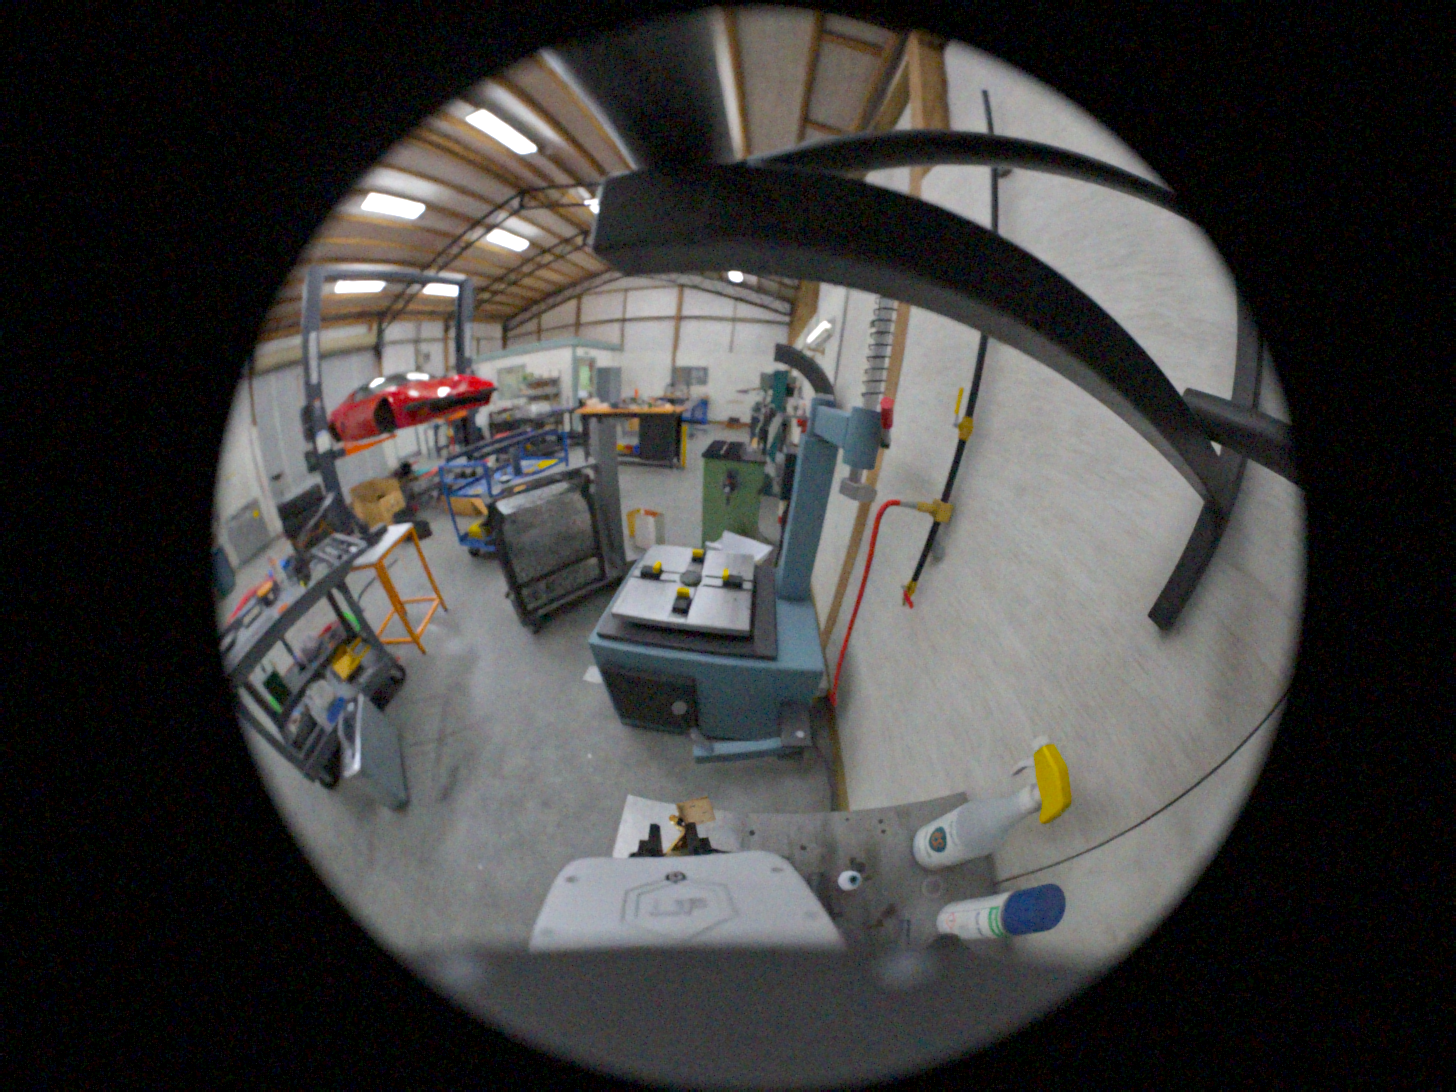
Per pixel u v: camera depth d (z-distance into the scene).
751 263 0.070
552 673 1.399
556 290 6.979
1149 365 0.050
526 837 0.671
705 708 1.104
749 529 2.506
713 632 0.976
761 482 2.305
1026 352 0.080
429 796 0.598
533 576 1.512
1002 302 0.057
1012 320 0.060
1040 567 0.379
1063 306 0.052
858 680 1.112
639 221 0.051
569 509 1.585
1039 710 0.323
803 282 5.177
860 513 1.333
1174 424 0.058
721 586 1.134
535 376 5.980
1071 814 0.188
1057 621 0.329
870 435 0.645
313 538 0.999
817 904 0.061
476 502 2.708
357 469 3.376
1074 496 0.312
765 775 1.134
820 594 1.917
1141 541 0.196
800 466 0.999
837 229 0.053
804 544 1.142
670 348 8.431
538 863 0.600
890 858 0.306
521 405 6.634
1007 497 0.469
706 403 9.168
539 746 1.035
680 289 7.334
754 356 8.490
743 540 2.366
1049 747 0.203
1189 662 0.107
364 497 1.908
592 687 1.388
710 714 1.127
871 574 1.140
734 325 8.087
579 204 2.497
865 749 0.918
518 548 1.383
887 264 0.057
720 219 0.052
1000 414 0.474
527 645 1.513
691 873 0.080
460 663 1.252
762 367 8.664
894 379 0.997
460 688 1.124
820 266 0.066
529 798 0.816
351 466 3.172
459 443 5.191
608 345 7.504
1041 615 0.365
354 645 0.800
